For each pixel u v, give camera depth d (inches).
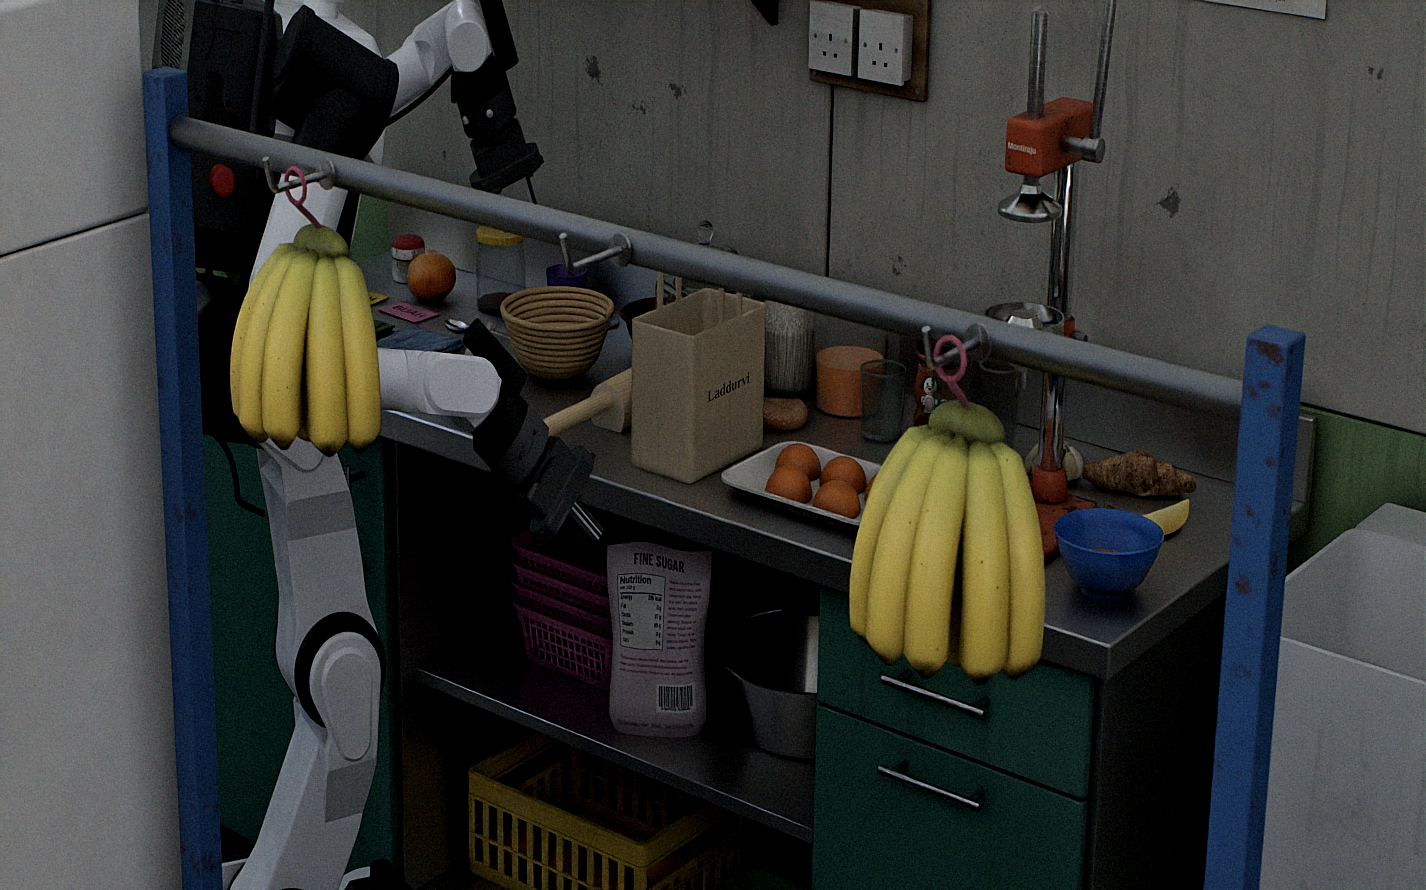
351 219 144.15
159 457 97.72
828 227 169.95
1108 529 141.03
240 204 140.95
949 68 160.93
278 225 134.49
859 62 163.01
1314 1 144.45
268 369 85.83
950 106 161.50
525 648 175.35
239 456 176.16
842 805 148.53
